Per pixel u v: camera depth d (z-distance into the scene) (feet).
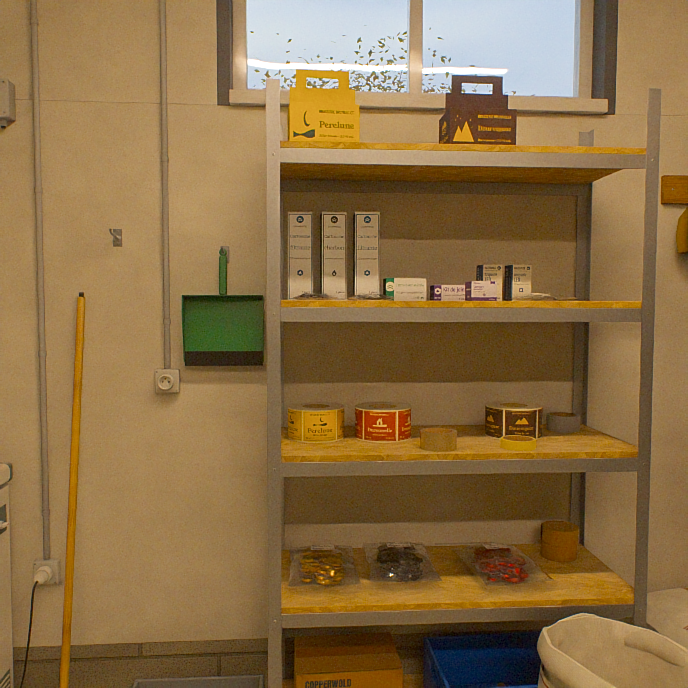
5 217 6.593
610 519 7.227
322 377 6.911
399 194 6.863
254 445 6.900
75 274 6.672
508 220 6.961
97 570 6.854
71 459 6.401
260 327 6.700
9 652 6.504
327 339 6.893
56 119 6.576
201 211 6.727
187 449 6.852
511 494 7.130
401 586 6.026
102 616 6.885
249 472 6.912
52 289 6.664
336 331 6.895
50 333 6.687
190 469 6.866
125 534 6.855
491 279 6.391
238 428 6.878
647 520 5.773
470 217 6.930
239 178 6.736
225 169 6.721
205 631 6.972
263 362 6.858
